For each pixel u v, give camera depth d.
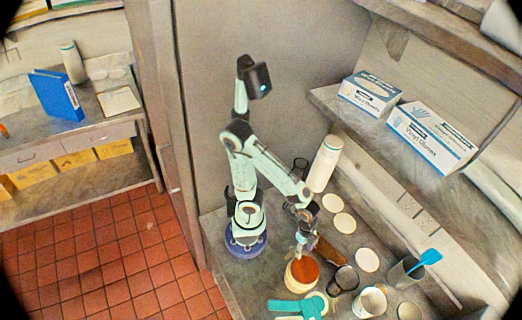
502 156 0.617
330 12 0.726
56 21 1.437
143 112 1.498
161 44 0.555
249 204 0.770
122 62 1.839
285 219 1.111
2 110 1.363
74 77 1.587
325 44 0.807
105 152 1.995
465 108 0.675
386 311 0.881
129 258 1.737
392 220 1.046
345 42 0.847
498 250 0.498
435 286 0.887
